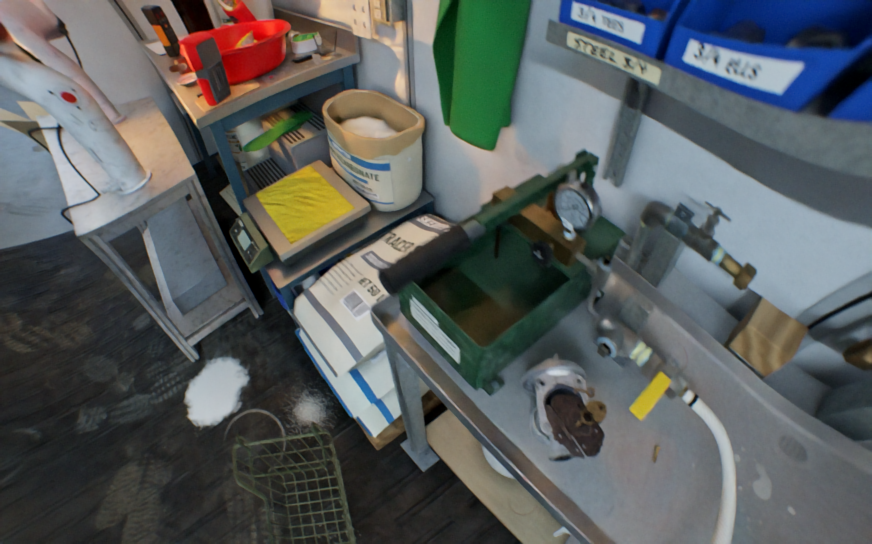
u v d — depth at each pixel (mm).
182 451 1266
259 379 1469
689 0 398
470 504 1208
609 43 458
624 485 518
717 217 567
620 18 429
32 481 1203
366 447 1325
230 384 1449
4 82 824
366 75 1370
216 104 1092
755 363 574
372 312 664
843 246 511
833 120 331
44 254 1902
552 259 567
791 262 573
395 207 1345
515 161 1043
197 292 1461
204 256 1522
